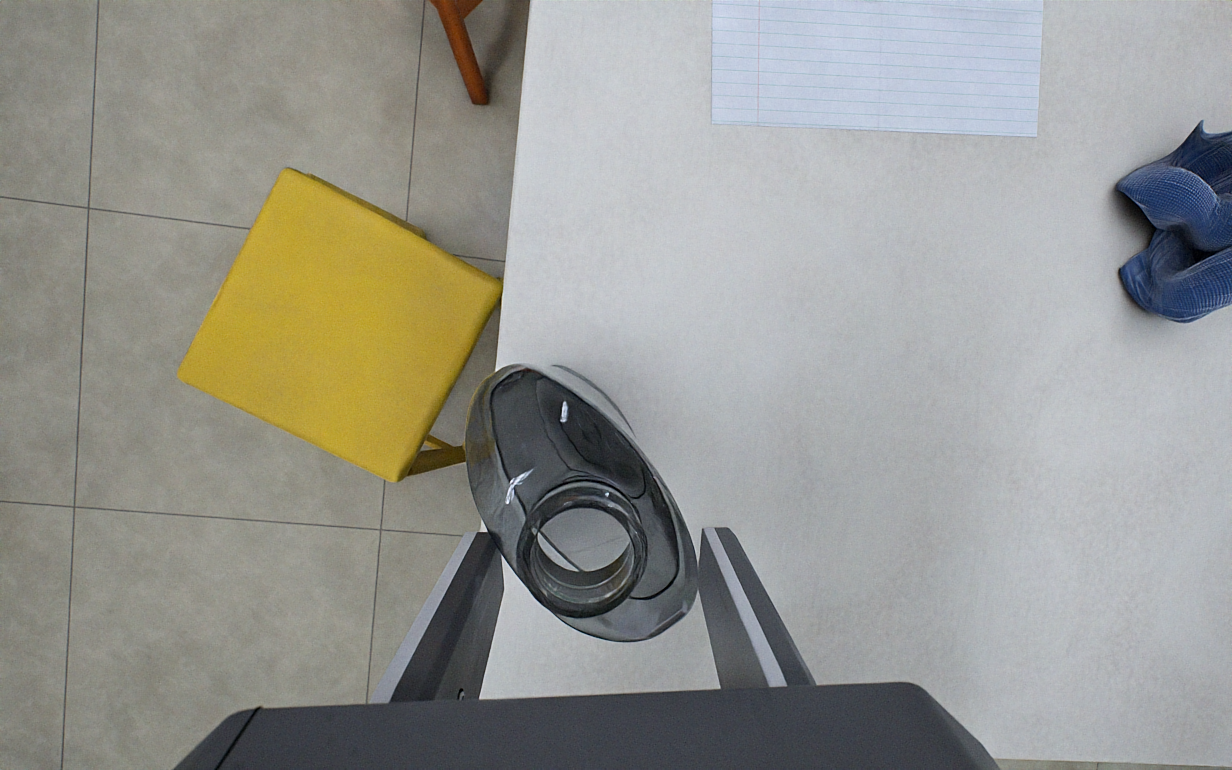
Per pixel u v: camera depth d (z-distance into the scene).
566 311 0.276
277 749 0.054
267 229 0.527
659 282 0.280
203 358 0.530
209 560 0.972
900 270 0.292
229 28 0.914
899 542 0.303
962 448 0.303
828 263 0.288
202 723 0.991
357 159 0.948
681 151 0.276
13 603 0.945
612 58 0.269
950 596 0.308
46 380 0.925
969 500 0.305
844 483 0.297
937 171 0.290
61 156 0.903
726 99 0.276
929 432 0.300
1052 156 0.296
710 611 0.117
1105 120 0.297
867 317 0.292
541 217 0.271
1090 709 0.323
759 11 0.274
